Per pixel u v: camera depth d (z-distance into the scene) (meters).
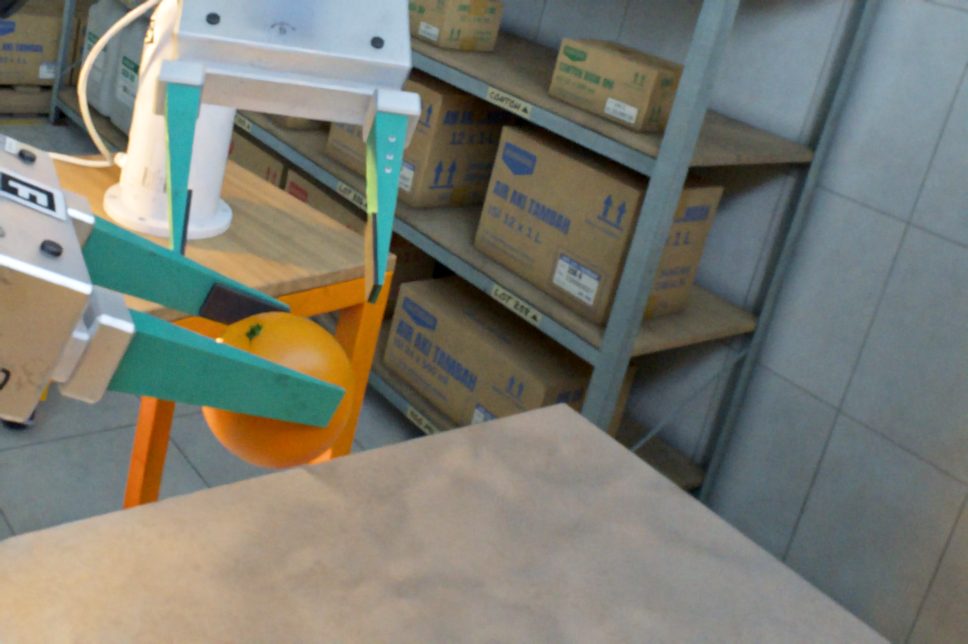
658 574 0.687
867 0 1.947
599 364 1.878
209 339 0.300
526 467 0.778
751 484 2.184
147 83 0.946
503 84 2.083
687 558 0.710
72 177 1.049
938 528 1.888
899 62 1.952
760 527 2.167
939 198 1.893
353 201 2.464
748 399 2.192
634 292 1.818
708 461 2.245
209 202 0.980
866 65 2.001
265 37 0.422
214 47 0.419
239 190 1.112
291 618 0.581
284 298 0.926
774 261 2.128
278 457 0.329
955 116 1.873
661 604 0.658
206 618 0.568
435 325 2.269
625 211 1.889
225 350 0.298
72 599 0.561
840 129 2.040
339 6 0.442
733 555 0.724
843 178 2.035
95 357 0.269
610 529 0.724
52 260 0.262
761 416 2.168
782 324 2.133
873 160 1.989
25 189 0.300
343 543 0.652
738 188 2.216
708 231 2.045
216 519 0.649
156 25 0.932
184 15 0.422
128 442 2.136
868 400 1.991
